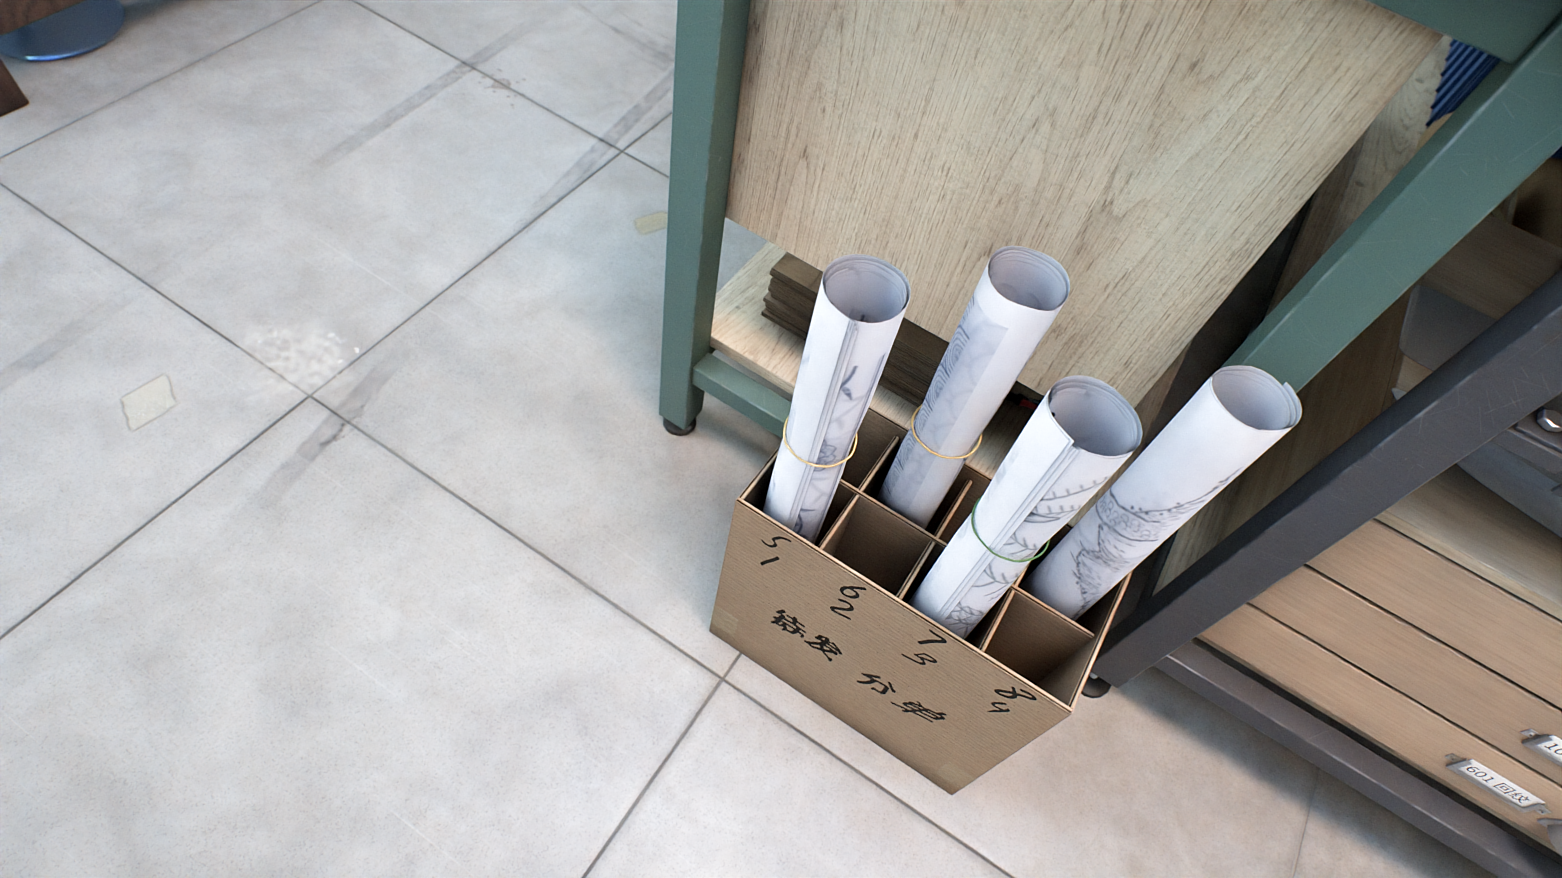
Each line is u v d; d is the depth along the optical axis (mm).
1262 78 497
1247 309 1355
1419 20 414
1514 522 649
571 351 1125
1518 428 517
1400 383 713
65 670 835
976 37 571
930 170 661
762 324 984
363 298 1124
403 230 1196
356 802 809
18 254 1085
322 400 1034
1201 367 1272
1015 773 911
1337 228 1234
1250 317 1346
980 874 852
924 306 760
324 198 1207
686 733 886
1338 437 763
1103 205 604
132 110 1246
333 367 1062
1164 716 969
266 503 955
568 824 825
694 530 1011
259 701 845
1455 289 790
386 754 835
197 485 956
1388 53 458
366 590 918
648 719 888
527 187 1275
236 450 984
